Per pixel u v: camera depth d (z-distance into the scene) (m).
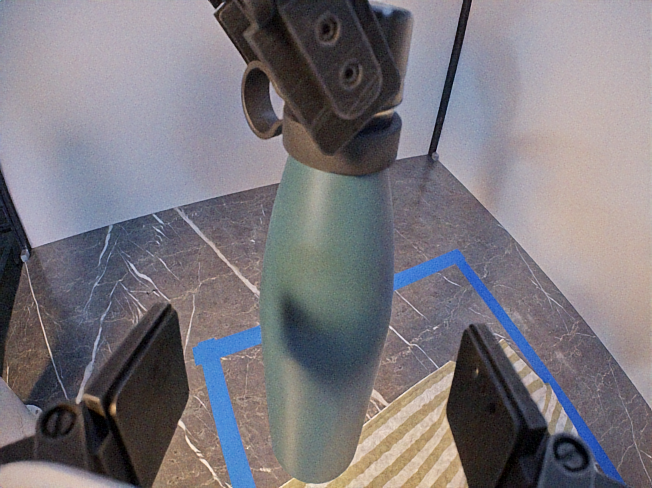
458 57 0.952
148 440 0.070
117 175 0.669
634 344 0.588
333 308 0.135
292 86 0.085
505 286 0.767
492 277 0.783
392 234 0.145
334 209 0.123
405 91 0.957
